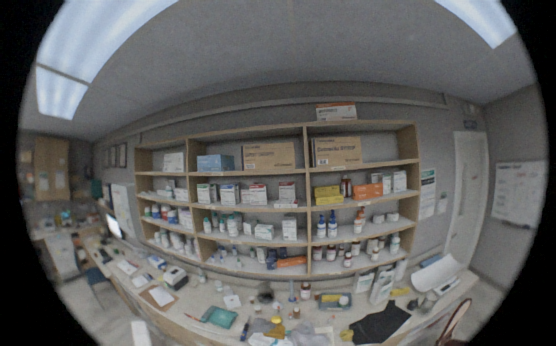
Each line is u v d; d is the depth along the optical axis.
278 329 0.466
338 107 0.754
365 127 0.798
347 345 0.275
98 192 1.165
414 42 0.431
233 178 0.988
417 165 0.669
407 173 0.772
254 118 1.007
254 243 0.736
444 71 0.545
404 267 0.669
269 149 0.784
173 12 0.287
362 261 0.711
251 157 0.787
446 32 0.252
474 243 0.586
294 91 0.988
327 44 0.601
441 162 0.811
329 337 0.368
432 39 0.350
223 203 0.821
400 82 0.870
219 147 1.015
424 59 0.526
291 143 0.780
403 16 0.307
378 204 0.865
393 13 0.314
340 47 0.614
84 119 0.654
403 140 0.806
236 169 0.990
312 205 0.743
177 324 0.351
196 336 0.345
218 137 0.885
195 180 0.871
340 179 0.910
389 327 0.291
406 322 0.261
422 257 0.741
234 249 0.922
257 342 0.348
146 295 0.464
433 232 0.770
